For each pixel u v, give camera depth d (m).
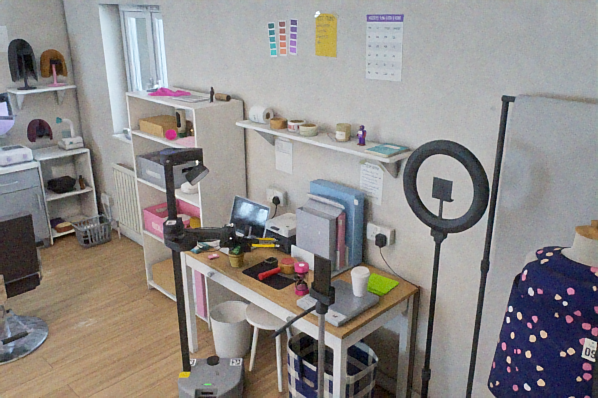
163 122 3.640
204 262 3.020
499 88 2.222
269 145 3.335
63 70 4.801
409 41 2.464
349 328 2.403
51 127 5.050
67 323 3.759
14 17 4.612
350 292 2.625
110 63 4.600
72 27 4.845
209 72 3.581
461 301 2.616
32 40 4.755
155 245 4.128
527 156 2.047
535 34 2.070
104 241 4.975
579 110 1.895
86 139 5.231
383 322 2.637
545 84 2.090
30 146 4.960
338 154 2.946
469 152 1.897
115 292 4.150
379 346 3.091
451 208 2.526
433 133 2.494
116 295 4.108
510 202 2.140
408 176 2.091
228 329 3.280
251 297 2.822
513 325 1.721
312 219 2.829
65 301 4.028
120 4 4.495
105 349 3.482
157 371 3.278
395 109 2.610
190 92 3.674
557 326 1.578
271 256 3.066
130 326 3.724
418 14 2.398
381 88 2.637
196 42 3.601
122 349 3.482
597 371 1.380
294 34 2.954
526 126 2.017
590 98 1.990
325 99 2.914
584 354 1.542
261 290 2.713
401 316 2.810
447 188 1.986
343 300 2.557
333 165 2.993
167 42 3.842
